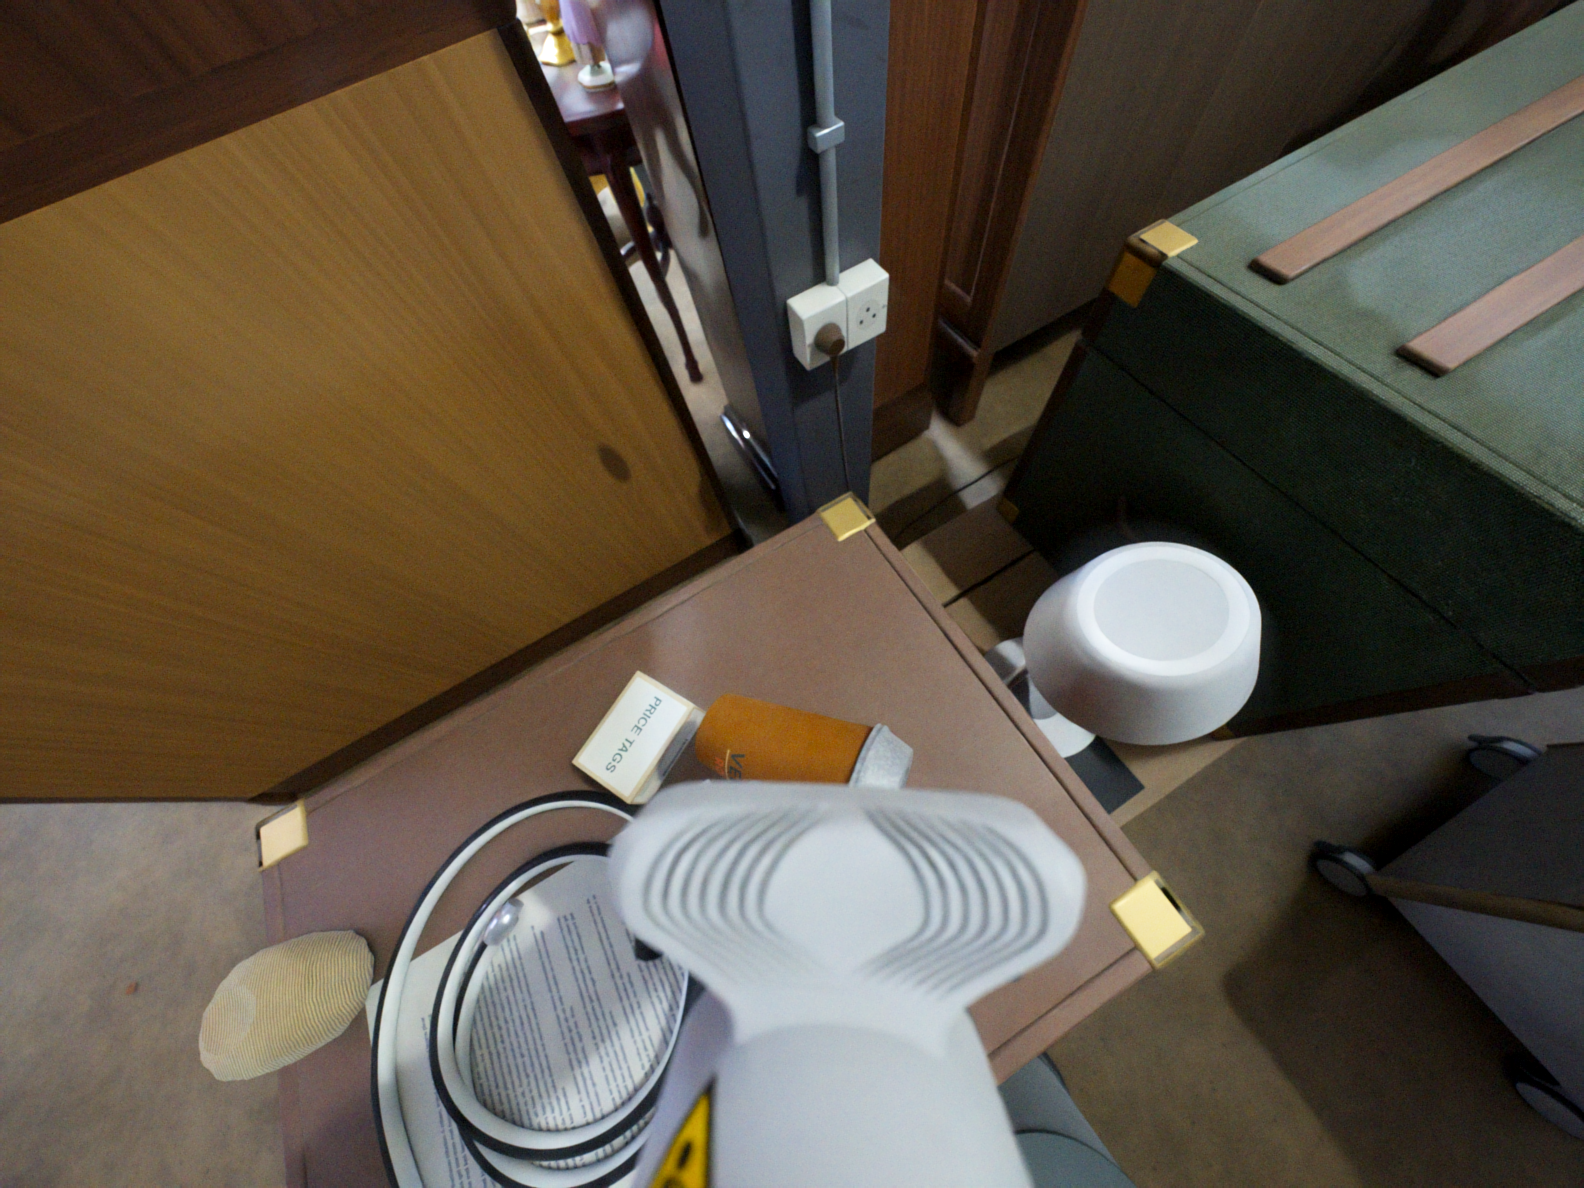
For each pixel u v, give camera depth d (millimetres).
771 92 376
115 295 380
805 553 436
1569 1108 635
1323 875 807
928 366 1026
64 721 636
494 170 433
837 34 369
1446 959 684
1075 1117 568
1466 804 827
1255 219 418
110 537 503
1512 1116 682
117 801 791
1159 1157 704
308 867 375
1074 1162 497
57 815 1099
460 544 734
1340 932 780
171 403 446
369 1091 316
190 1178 816
